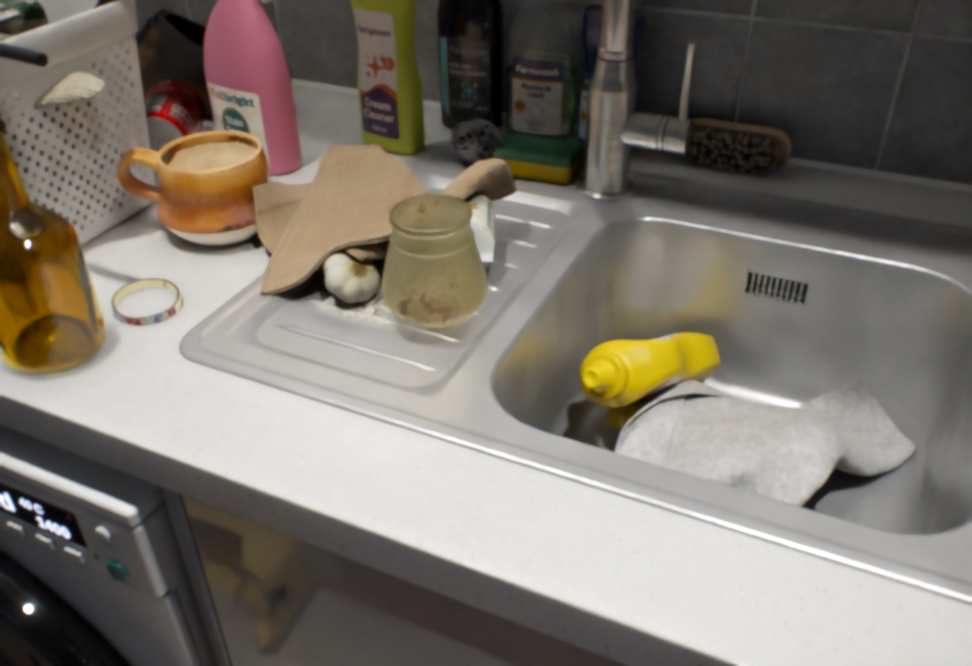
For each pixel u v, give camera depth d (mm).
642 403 818
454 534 531
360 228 839
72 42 748
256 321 727
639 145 855
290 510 562
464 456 587
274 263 782
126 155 806
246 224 804
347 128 1062
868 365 837
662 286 890
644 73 981
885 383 837
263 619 702
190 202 789
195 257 811
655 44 959
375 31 924
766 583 497
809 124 933
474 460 583
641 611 483
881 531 525
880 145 915
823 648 462
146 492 665
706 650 463
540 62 959
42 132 750
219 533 659
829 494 786
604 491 558
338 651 676
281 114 917
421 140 994
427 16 1059
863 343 828
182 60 1044
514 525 536
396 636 627
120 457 622
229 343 695
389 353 690
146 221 871
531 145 935
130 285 759
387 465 581
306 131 1056
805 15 879
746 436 735
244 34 874
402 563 539
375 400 634
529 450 587
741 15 906
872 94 891
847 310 818
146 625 758
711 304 876
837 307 820
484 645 584
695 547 519
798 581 498
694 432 758
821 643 464
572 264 790
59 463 693
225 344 694
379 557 547
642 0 940
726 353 898
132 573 700
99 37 774
